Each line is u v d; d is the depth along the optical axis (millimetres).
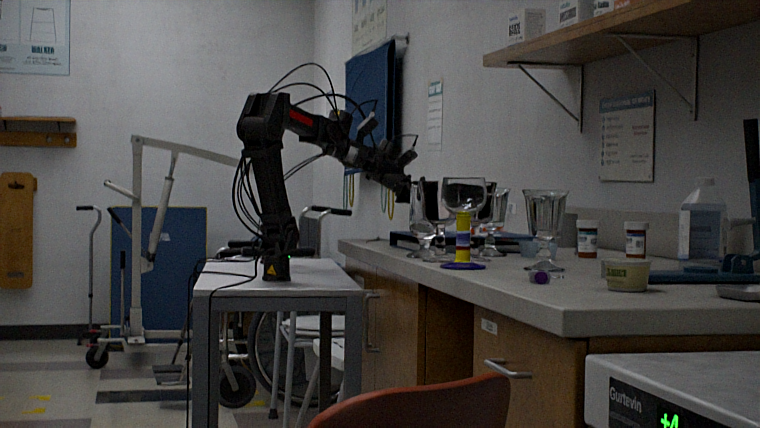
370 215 5548
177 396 5275
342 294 2368
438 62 4321
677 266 2179
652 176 2515
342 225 6296
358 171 5459
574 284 1762
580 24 2351
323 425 1144
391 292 2457
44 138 6968
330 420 1144
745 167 2143
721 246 2064
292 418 4827
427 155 4472
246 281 2476
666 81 2316
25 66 6947
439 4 4314
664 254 2421
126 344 6013
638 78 2600
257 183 2500
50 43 6976
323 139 2649
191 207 6947
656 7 2009
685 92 2378
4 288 6890
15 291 6978
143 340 6073
